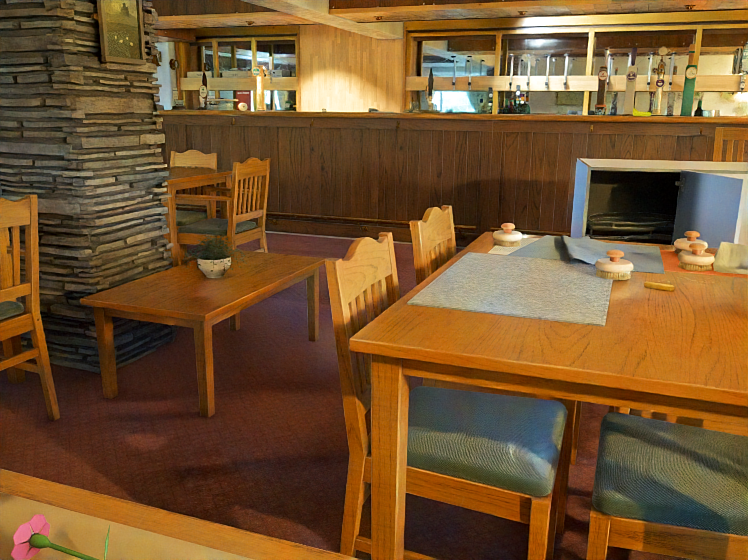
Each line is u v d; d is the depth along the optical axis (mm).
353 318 1461
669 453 1386
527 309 1394
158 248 3231
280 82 7858
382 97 7464
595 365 1102
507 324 1307
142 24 2874
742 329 1294
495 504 1350
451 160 5701
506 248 2026
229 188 4274
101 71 2800
